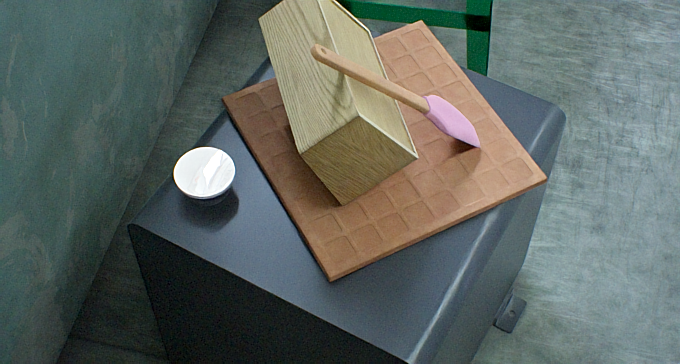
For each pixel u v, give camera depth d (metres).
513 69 1.837
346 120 1.021
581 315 1.531
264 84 1.258
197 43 1.861
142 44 1.578
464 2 1.943
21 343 1.346
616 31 1.897
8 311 1.288
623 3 1.942
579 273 1.576
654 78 1.825
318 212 1.147
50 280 1.401
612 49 1.868
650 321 1.525
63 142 1.354
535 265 1.584
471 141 1.181
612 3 1.942
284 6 1.136
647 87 1.811
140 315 1.529
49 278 1.397
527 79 1.823
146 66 1.615
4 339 1.292
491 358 1.487
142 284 1.562
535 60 1.851
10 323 1.300
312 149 1.041
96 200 1.514
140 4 1.536
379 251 1.116
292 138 1.209
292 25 1.117
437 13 1.657
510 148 1.204
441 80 1.266
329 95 1.046
